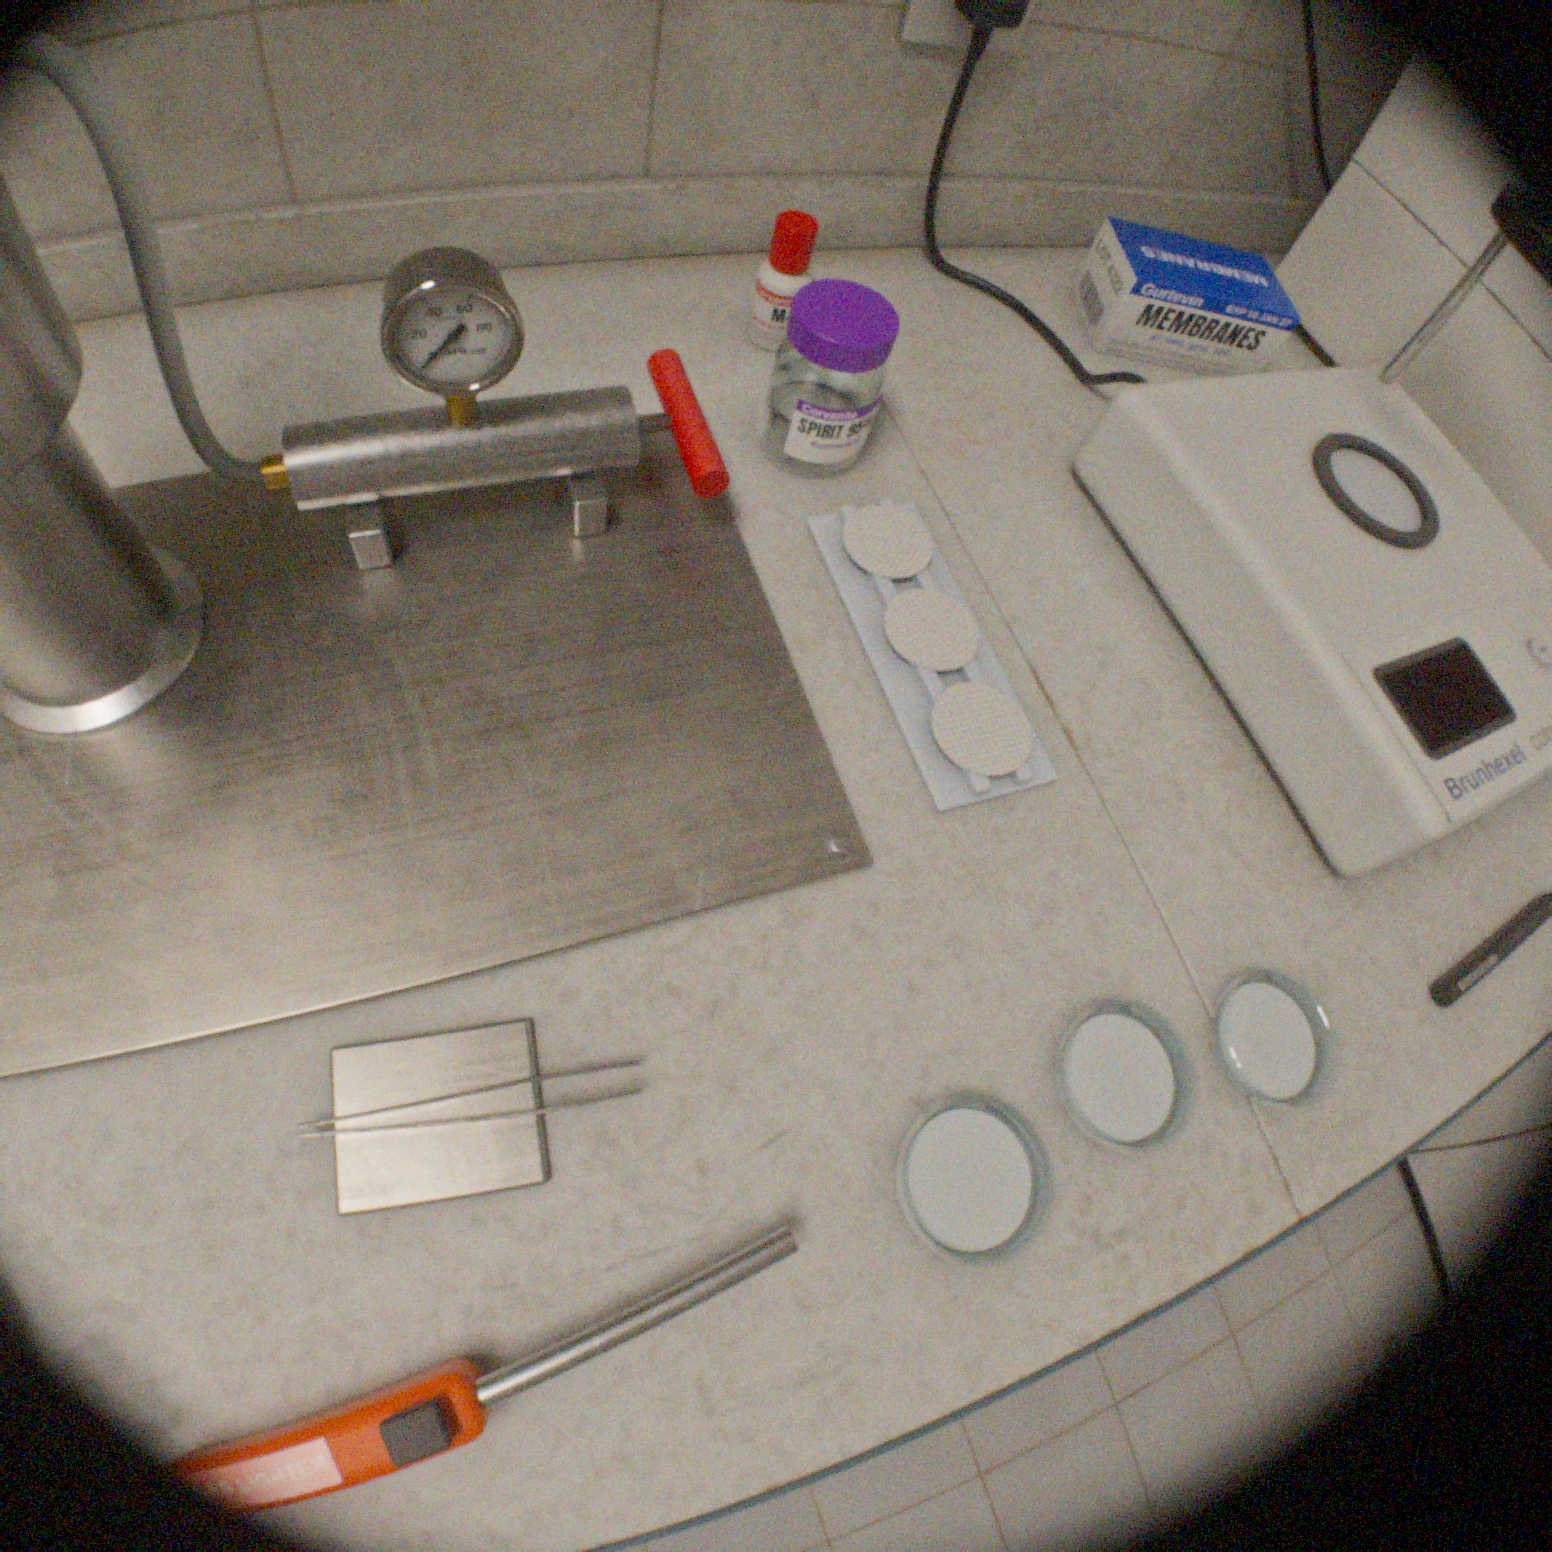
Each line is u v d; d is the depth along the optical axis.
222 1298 0.237
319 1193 0.258
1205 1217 0.290
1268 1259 1.057
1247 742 0.404
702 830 0.335
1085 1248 0.280
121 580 0.294
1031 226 0.591
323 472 0.335
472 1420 0.211
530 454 0.360
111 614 0.295
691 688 0.367
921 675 0.383
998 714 0.375
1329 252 0.559
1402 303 0.517
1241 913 0.356
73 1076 0.261
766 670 0.377
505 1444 0.229
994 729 0.371
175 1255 0.240
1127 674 0.414
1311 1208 0.295
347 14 0.364
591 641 0.372
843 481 0.452
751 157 0.500
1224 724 0.407
